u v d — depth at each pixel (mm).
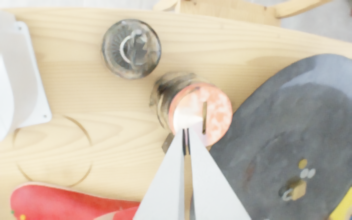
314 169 421
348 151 412
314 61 271
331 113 356
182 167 95
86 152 284
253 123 280
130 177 320
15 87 173
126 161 308
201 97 175
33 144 256
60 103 251
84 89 254
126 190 326
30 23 209
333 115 360
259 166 357
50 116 247
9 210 274
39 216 264
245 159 319
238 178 331
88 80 252
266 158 356
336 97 333
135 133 297
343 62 292
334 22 1252
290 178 404
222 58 299
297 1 522
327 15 1213
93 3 816
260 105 266
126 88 271
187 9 528
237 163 309
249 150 313
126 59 161
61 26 221
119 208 301
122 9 236
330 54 277
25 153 256
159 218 55
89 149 283
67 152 275
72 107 257
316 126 370
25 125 240
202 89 173
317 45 347
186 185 361
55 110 251
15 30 200
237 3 563
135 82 272
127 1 856
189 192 369
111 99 270
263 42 310
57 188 280
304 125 358
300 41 332
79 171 290
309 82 289
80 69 245
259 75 329
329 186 441
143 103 285
